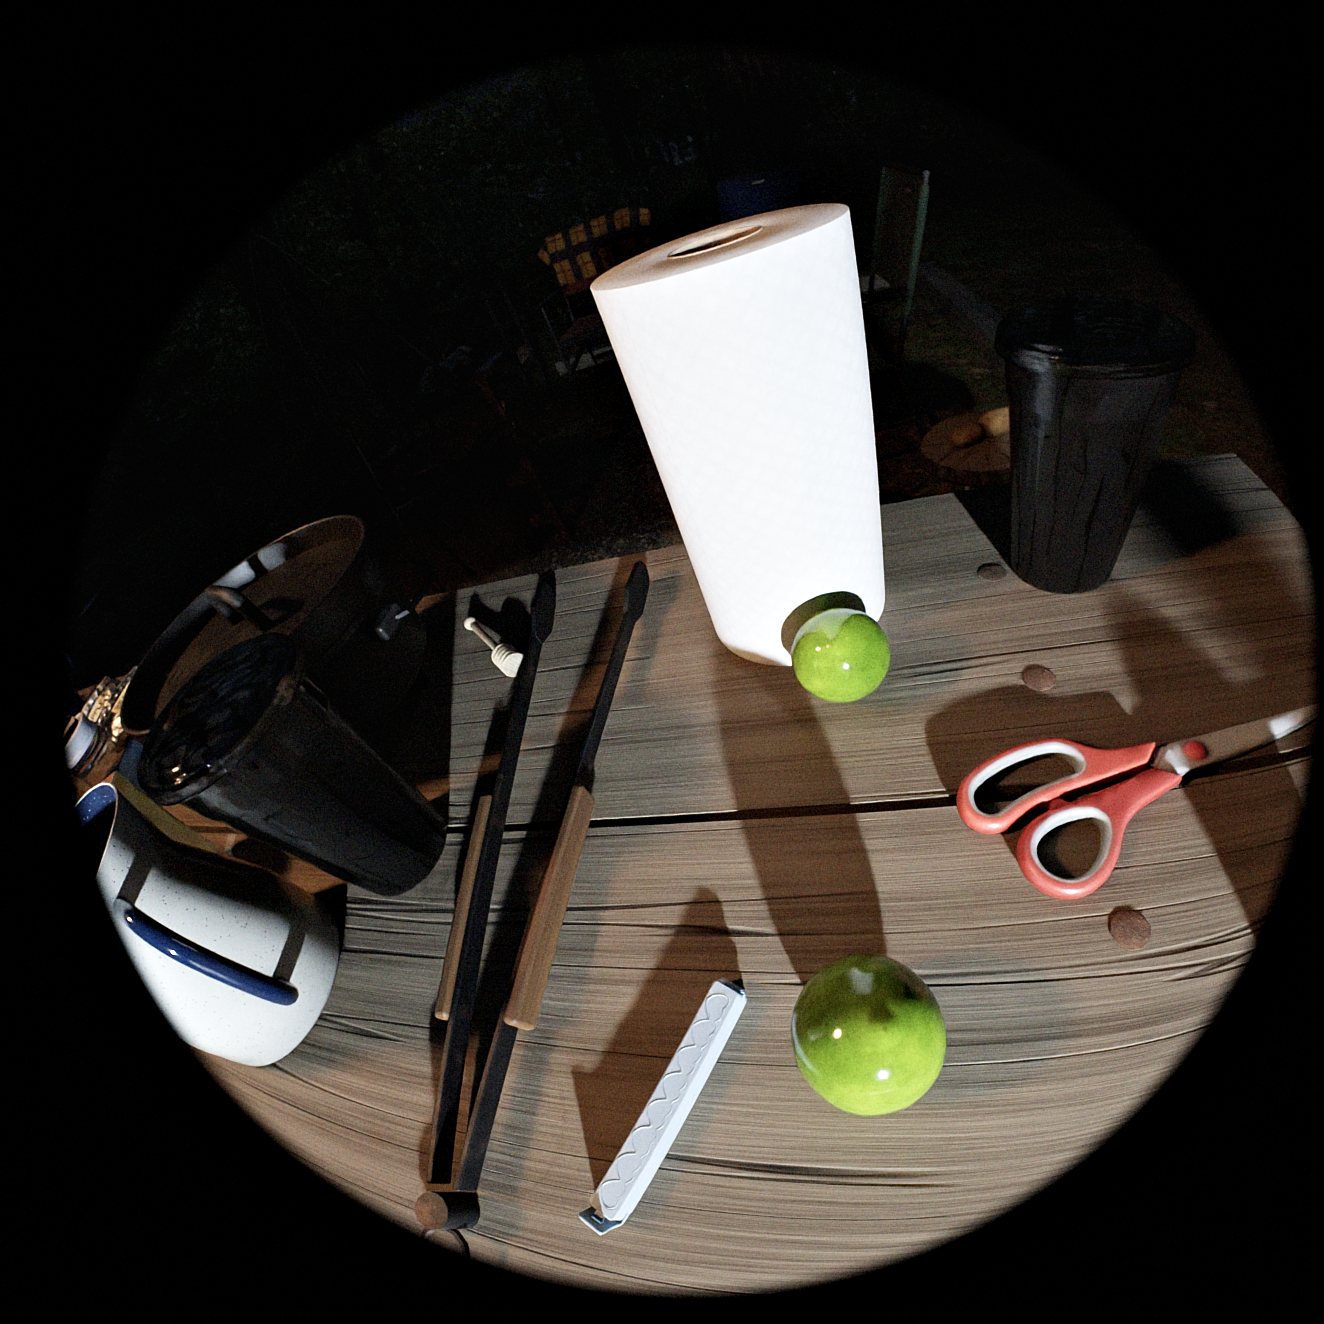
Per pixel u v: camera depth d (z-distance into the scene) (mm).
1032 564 328
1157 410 229
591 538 2142
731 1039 224
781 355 221
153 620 3414
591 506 2329
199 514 4639
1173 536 332
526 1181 204
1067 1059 182
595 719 348
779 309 209
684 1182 192
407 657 397
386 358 5943
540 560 2140
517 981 245
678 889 278
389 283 5719
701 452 258
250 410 8059
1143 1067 168
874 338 1632
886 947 232
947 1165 171
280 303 1440
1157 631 291
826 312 218
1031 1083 181
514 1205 197
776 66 2891
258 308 1558
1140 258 2771
